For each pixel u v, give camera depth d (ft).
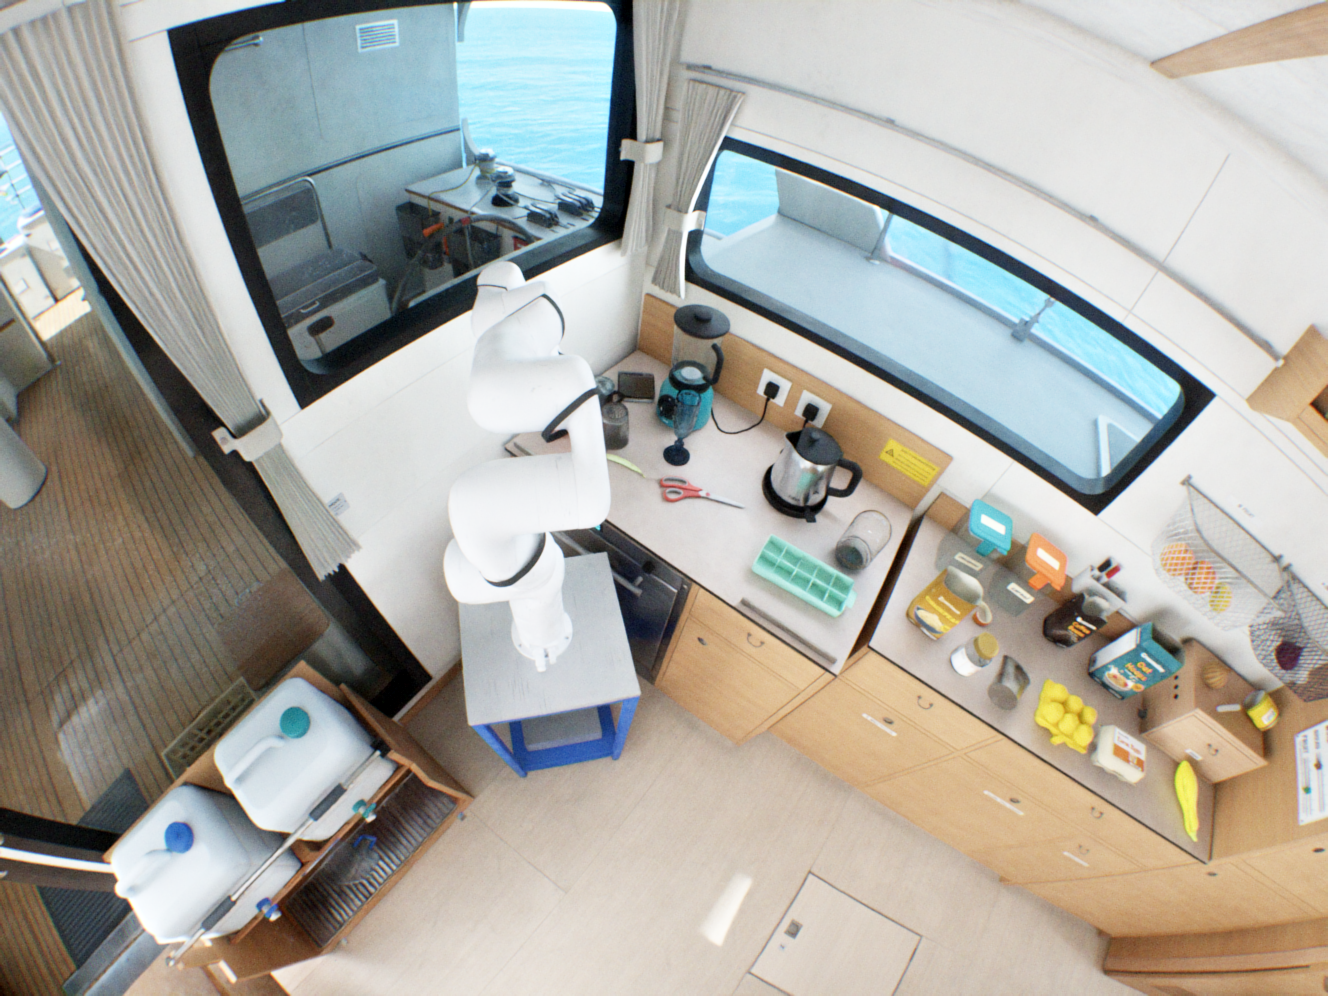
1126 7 0.926
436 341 2.977
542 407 1.740
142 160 1.070
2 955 1.873
